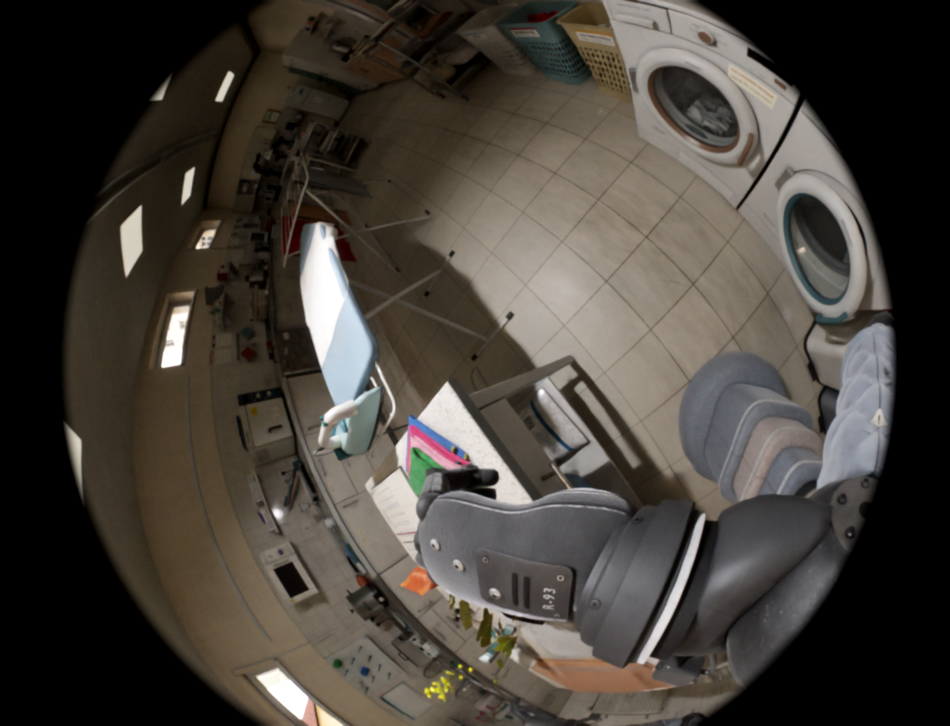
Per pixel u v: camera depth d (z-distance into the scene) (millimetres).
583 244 985
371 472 1709
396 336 1927
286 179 3141
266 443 1324
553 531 66
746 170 255
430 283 1613
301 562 1109
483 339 1345
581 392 1099
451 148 1341
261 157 2409
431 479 136
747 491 276
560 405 953
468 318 1453
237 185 2562
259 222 3104
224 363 1681
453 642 956
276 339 1871
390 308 1939
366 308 2202
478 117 1157
